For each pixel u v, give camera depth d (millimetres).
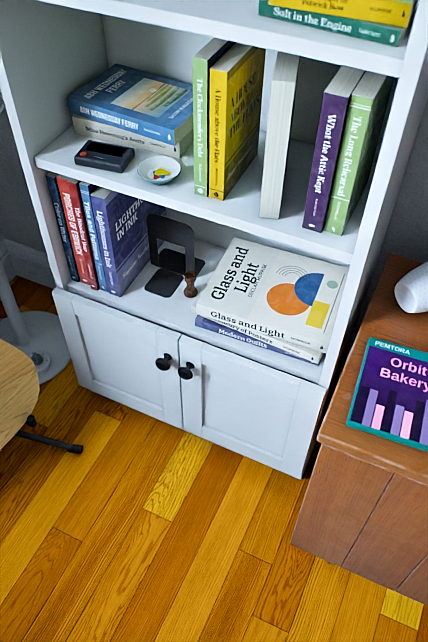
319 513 1000
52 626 1190
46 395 1563
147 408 1421
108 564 1275
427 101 932
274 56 953
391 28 632
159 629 1190
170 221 1159
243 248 1218
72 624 1193
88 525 1331
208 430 1363
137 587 1244
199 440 1481
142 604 1221
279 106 751
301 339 1072
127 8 720
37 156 997
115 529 1326
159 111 977
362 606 1225
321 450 850
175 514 1352
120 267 1169
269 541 1314
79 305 1216
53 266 1190
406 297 945
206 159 873
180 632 1187
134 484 1399
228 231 1284
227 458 1449
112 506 1362
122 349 1284
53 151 1008
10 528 1323
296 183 956
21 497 1373
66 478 1407
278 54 774
